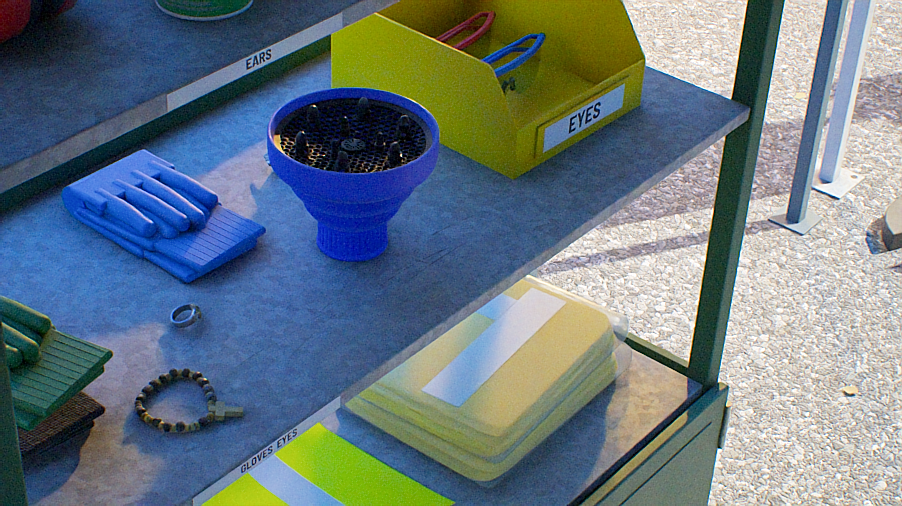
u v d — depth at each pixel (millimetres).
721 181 1785
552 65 1764
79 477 1208
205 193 1476
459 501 1751
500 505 1748
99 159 1564
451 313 1395
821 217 3195
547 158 1608
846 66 3162
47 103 985
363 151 1415
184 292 1403
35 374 1225
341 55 1673
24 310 1262
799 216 3166
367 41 1637
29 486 1198
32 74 1014
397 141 1469
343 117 1427
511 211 1530
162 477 1212
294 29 1079
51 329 1271
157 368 1316
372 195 1363
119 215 1446
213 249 1429
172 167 1506
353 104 1468
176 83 1012
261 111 1664
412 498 1730
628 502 1827
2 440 1006
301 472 1769
